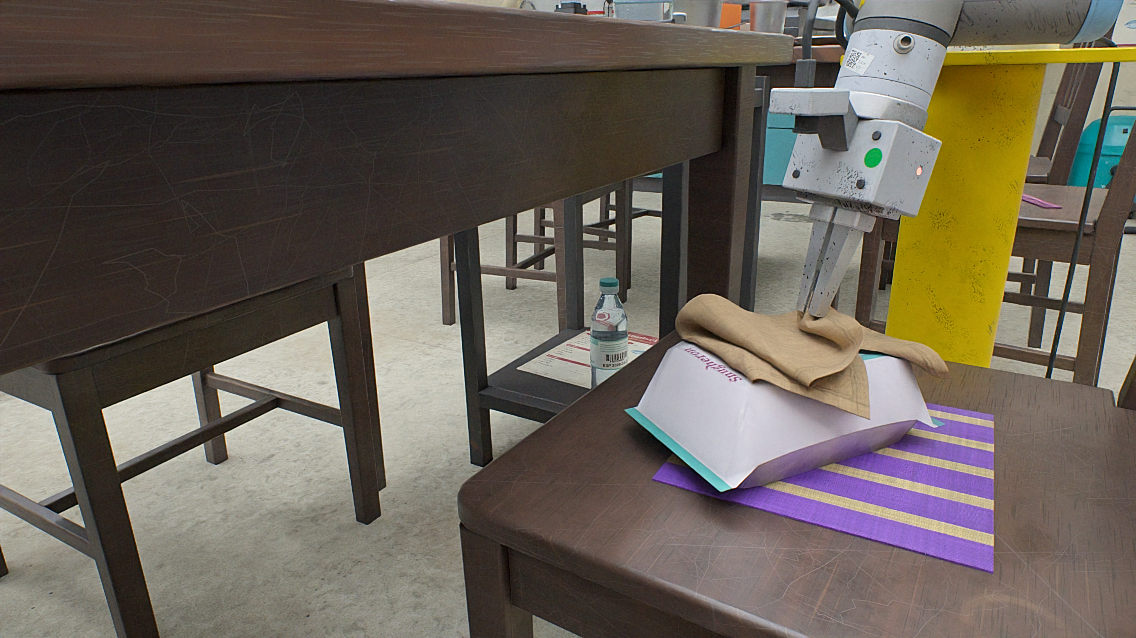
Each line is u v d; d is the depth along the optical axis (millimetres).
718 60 577
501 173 429
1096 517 445
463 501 477
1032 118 710
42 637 974
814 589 389
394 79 344
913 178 476
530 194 459
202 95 263
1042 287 1818
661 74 602
